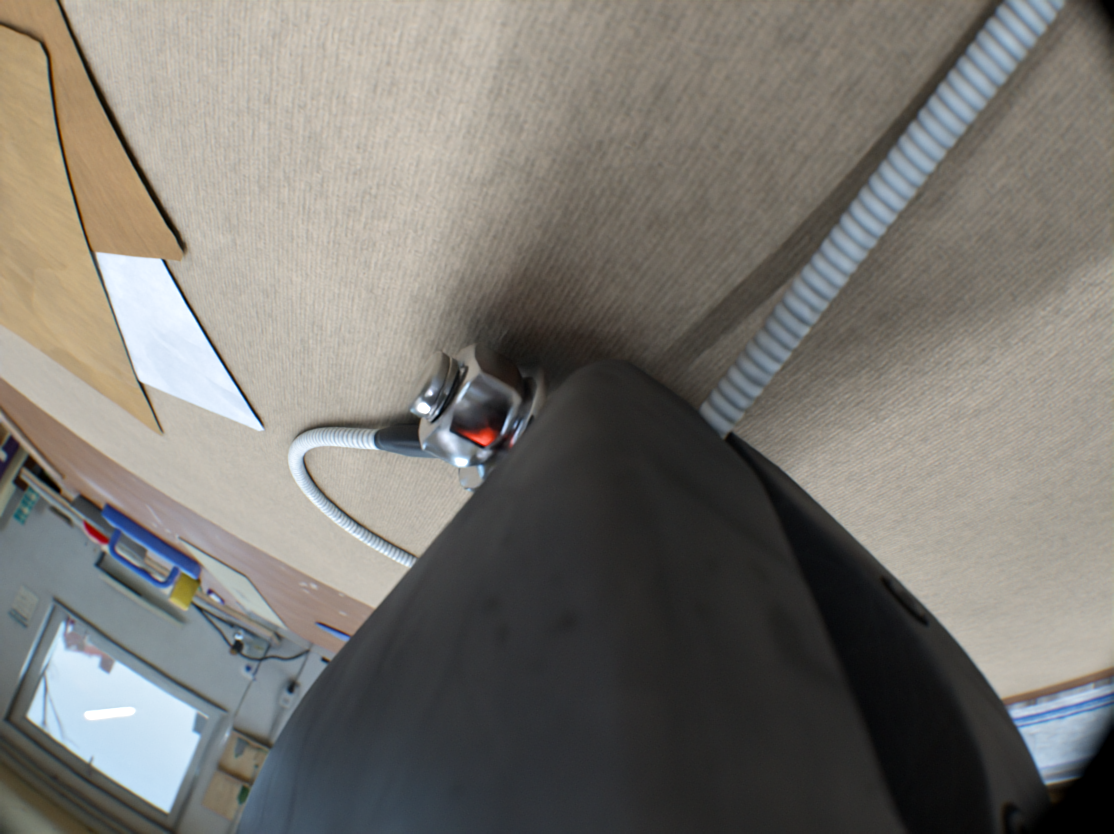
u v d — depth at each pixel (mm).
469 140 85
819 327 88
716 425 80
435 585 51
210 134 99
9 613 2381
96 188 120
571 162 82
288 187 105
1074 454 82
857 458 109
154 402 237
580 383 58
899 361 86
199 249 131
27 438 640
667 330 101
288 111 90
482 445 104
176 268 141
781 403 105
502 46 71
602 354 112
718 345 100
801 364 96
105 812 2070
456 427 103
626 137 76
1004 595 130
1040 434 83
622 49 66
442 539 63
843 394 97
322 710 60
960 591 136
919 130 54
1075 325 64
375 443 160
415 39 73
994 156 55
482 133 83
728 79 64
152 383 213
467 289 111
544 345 116
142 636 2657
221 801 2370
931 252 69
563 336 112
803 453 114
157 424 257
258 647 2659
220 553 545
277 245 120
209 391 193
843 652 52
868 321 83
